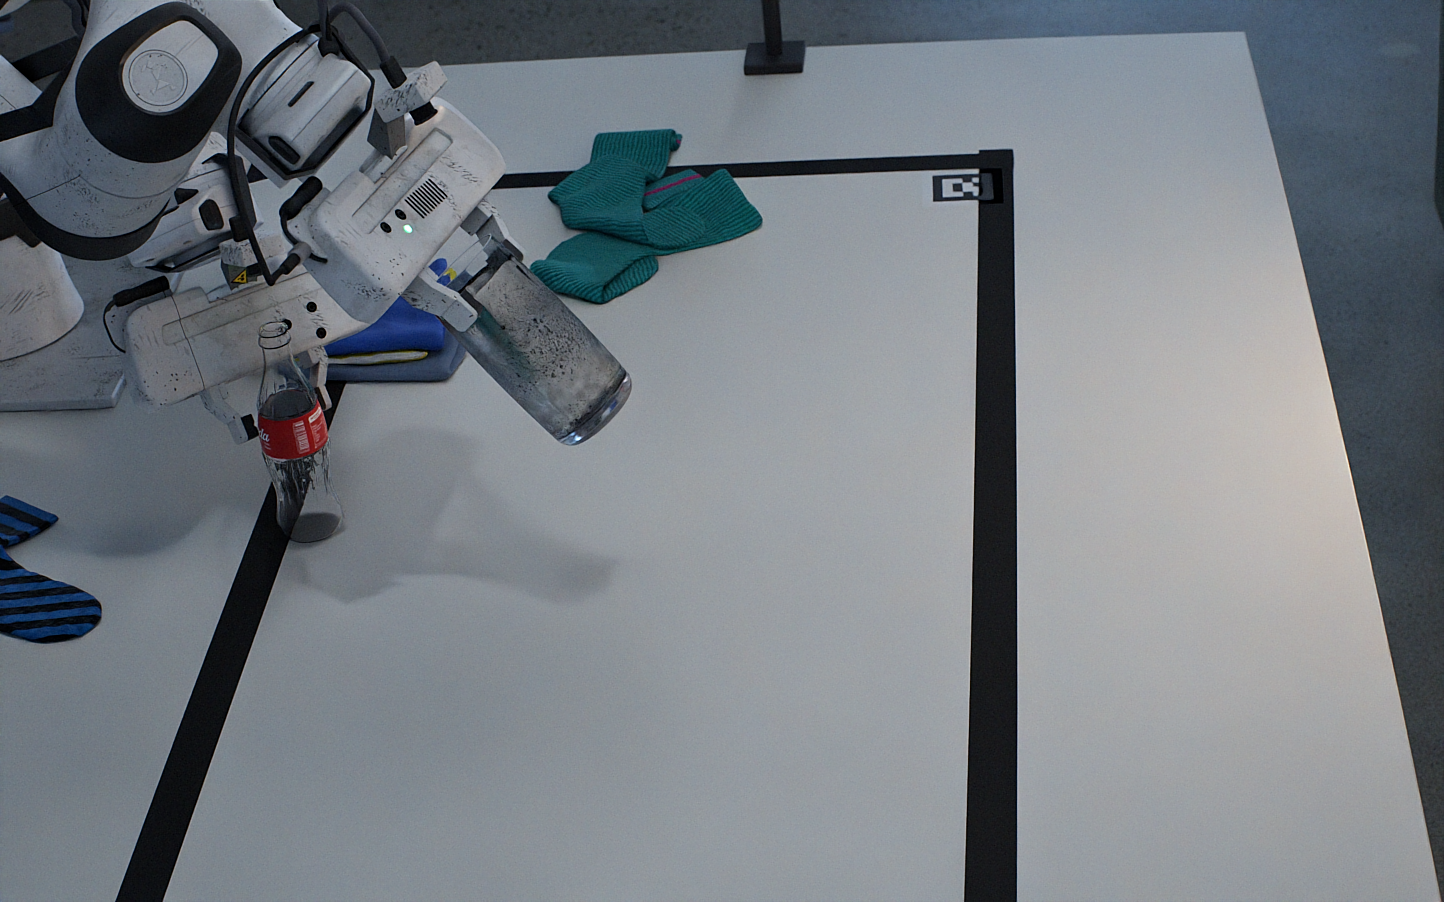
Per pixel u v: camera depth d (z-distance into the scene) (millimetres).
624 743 1782
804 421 2118
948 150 2521
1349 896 1585
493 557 1988
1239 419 2066
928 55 2718
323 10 1660
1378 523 3339
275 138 1632
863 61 2717
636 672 1850
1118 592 1882
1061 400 2113
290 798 1758
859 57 2727
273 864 1700
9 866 1715
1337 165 4215
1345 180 4168
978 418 2100
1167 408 2089
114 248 1697
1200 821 1660
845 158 2524
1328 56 4584
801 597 1911
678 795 1730
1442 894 2734
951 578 1915
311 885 1679
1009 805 1691
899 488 2023
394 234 1663
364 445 2143
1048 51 2704
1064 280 2282
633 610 1914
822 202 2448
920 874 1642
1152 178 2437
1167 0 4849
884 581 1919
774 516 2004
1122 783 1700
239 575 1995
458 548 2002
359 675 1873
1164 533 1940
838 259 2349
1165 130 2523
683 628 1890
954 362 2178
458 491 2072
